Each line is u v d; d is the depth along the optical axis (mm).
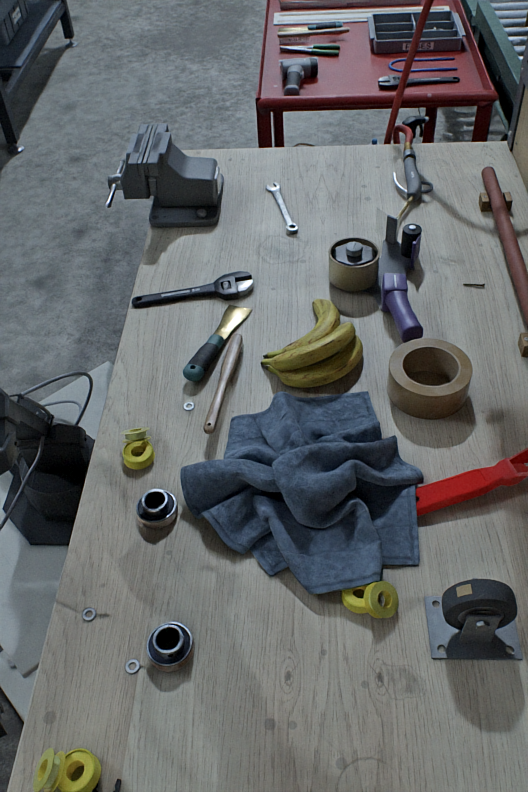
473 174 1441
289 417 982
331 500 882
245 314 1188
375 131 3388
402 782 714
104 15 4525
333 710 763
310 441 993
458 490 916
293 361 1048
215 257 1301
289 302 1208
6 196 3167
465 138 3305
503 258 1258
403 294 1134
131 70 3967
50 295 2692
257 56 4008
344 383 1078
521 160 1421
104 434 1034
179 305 1217
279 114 2582
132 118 3594
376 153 1513
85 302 2655
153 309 1213
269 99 1668
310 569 857
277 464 894
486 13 2255
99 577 882
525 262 1248
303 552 871
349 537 884
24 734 762
